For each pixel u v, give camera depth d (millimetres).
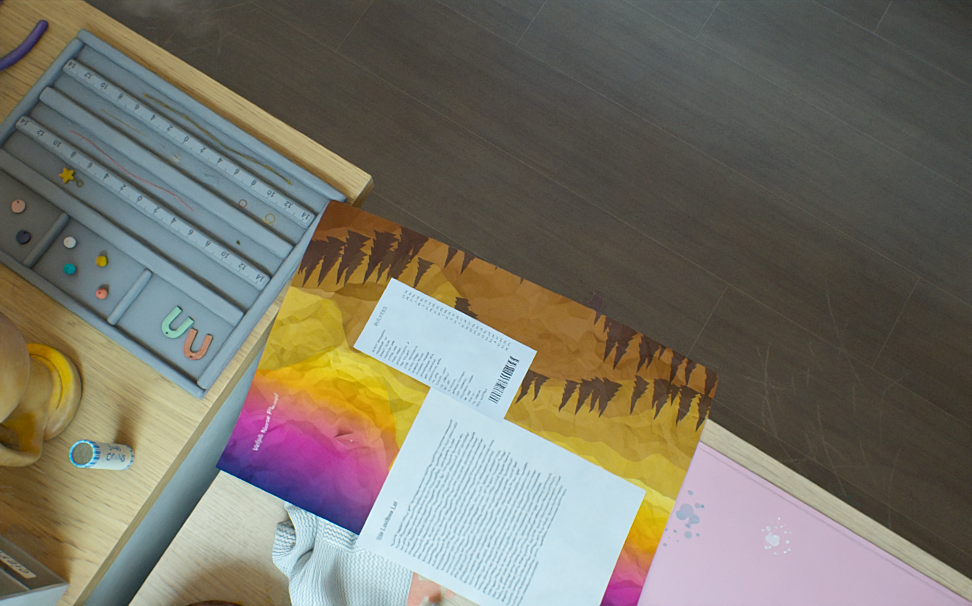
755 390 1530
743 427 1515
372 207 1607
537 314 763
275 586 730
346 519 702
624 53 1681
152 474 751
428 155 1631
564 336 758
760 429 1515
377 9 1701
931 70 1674
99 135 810
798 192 1616
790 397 1528
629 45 1685
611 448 741
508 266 1581
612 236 1595
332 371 744
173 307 781
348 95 1659
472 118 1648
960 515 1482
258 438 749
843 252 1589
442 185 1617
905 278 1578
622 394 748
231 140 818
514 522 721
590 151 1634
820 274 1580
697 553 735
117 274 788
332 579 720
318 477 710
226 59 1675
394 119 1647
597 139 1639
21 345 646
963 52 1683
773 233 1597
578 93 1661
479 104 1655
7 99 831
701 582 730
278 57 1677
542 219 1602
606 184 1618
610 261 1584
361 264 773
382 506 713
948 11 1704
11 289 788
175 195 805
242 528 740
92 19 851
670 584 729
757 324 1558
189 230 788
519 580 714
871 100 1659
